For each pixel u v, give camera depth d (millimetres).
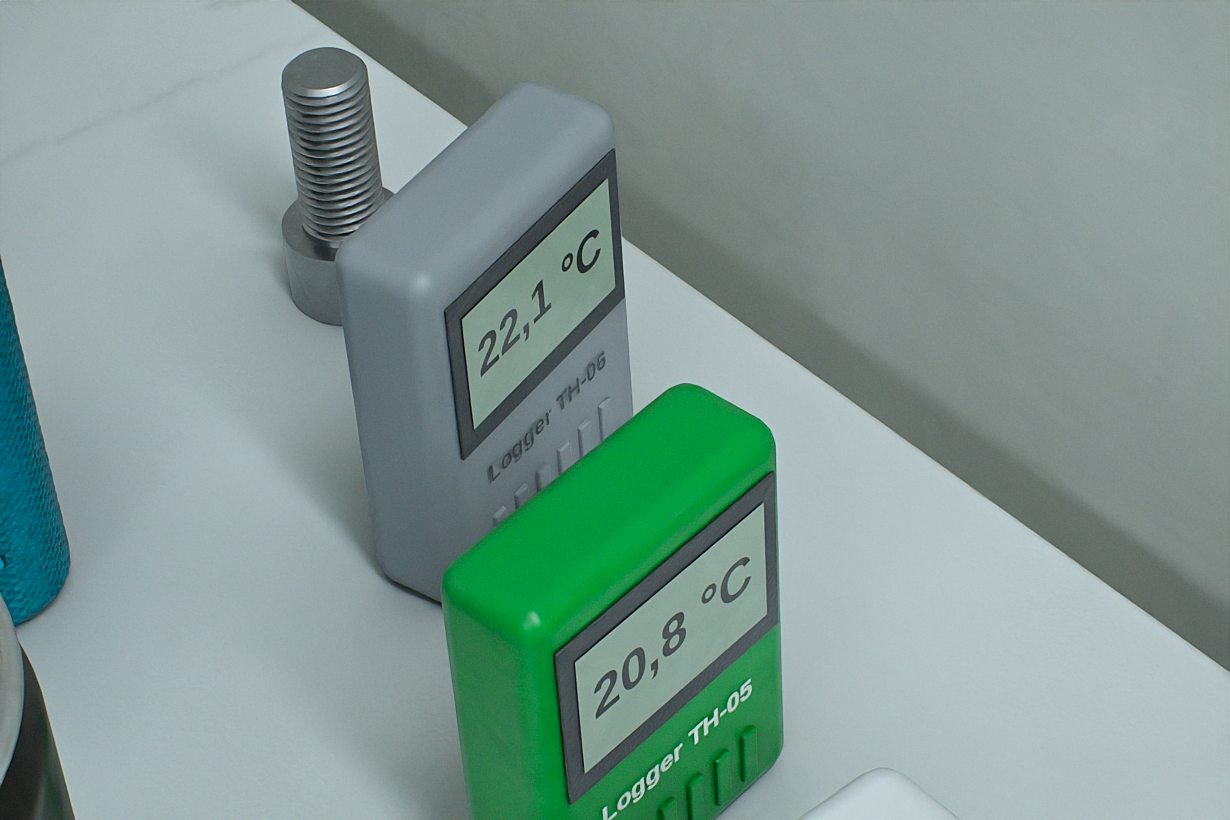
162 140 826
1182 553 758
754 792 656
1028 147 729
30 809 422
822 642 686
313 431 743
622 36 845
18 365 665
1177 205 697
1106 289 732
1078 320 746
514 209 651
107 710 683
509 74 902
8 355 659
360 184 749
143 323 774
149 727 678
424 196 652
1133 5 676
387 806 659
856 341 827
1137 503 763
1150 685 672
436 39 926
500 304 656
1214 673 673
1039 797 651
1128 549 775
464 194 652
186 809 661
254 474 733
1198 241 697
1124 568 780
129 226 801
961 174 754
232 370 760
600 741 595
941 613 690
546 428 694
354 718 677
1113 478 766
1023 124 726
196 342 768
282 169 815
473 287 645
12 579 689
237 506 726
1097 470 769
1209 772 654
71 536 722
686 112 838
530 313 668
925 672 678
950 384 802
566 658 573
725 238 853
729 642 616
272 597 704
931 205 770
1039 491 793
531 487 698
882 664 680
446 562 686
